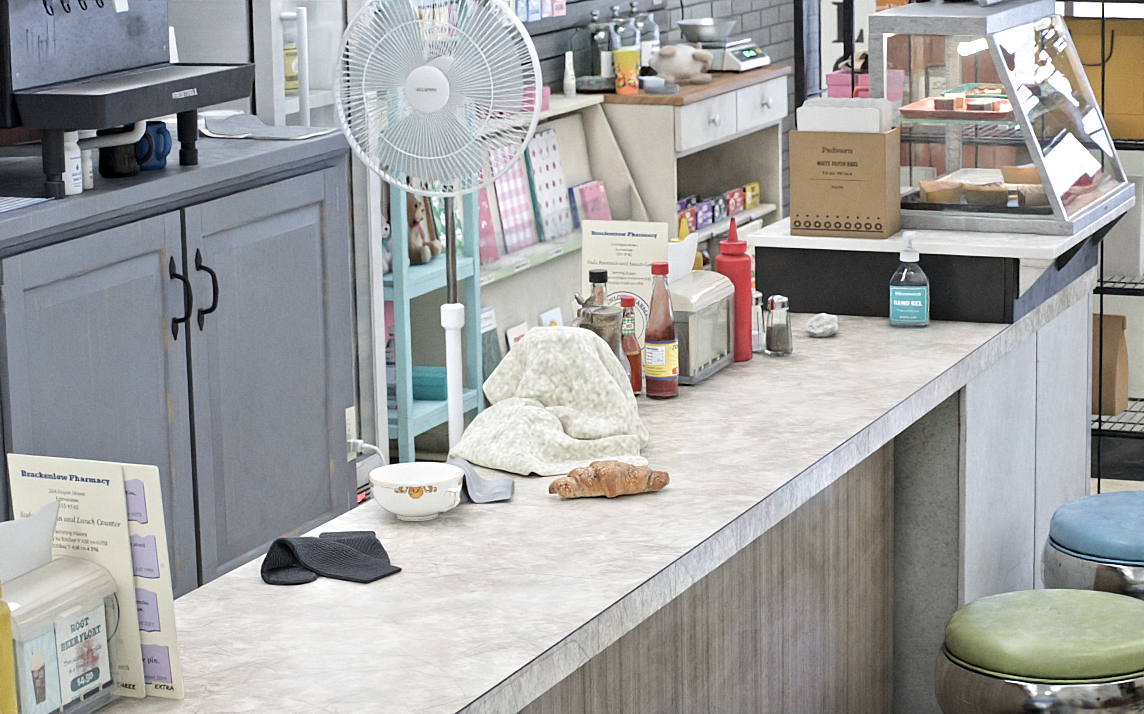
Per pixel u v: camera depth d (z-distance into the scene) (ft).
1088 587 16.455
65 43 17.500
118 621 10.082
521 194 26.749
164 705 10.042
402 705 10.007
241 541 19.194
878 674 16.196
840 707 15.558
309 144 19.692
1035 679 14.243
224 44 20.794
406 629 10.924
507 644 10.706
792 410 14.609
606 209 27.675
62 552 10.100
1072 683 14.205
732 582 13.813
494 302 25.618
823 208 17.128
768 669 14.387
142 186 17.703
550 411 13.766
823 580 15.145
